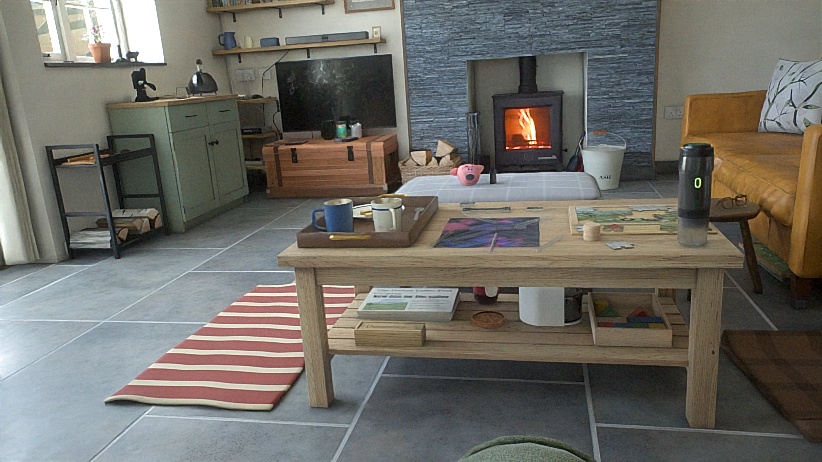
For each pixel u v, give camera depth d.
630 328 1.622
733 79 4.491
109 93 3.816
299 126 5.156
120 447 1.617
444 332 1.794
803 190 2.052
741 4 4.361
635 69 4.369
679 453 1.442
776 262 2.485
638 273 1.474
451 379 1.847
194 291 2.783
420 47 4.624
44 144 3.321
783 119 3.343
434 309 1.881
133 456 1.573
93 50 3.856
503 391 1.760
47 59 3.717
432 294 2.007
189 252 3.433
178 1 4.546
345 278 1.631
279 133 5.194
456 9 4.512
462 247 1.572
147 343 2.255
